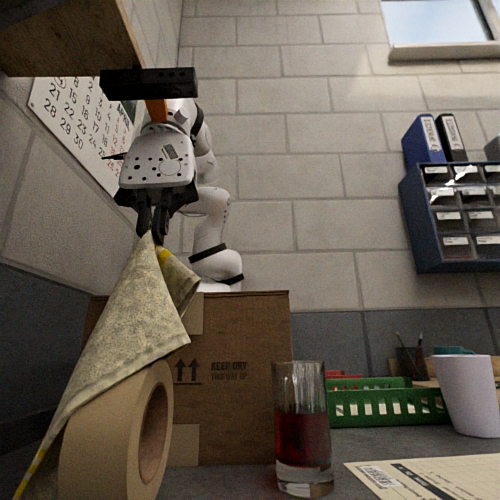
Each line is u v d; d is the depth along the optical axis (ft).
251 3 5.441
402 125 4.472
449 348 2.910
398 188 4.069
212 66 4.894
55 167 1.766
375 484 0.917
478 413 1.364
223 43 5.084
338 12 5.351
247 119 4.513
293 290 3.604
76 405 0.724
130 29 1.258
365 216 3.948
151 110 1.393
